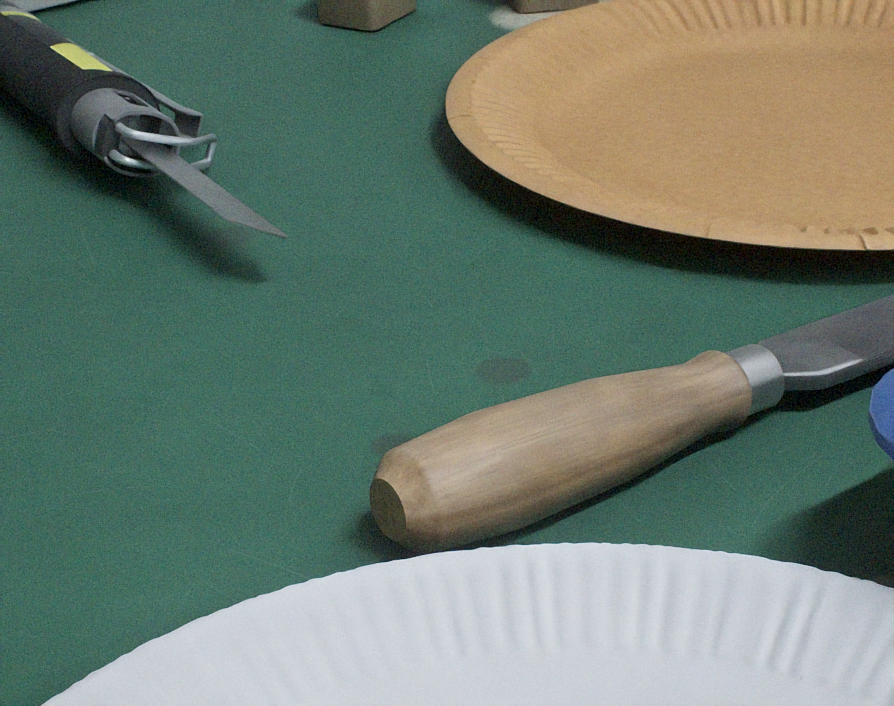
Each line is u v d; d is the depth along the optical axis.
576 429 0.402
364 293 0.511
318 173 0.585
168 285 0.518
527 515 0.397
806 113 0.614
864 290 0.503
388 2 0.704
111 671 0.346
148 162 0.561
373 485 0.393
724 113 0.616
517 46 0.644
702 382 0.426
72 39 0.706
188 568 0.398
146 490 0.426
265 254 0.534
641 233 0.539
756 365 0.435
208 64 0.677
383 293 0.510
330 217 0.556
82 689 0.342
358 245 0.538
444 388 0.463
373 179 0.580
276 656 0.356
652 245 0.532
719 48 0.670
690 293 0.505
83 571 0.398
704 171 0.574
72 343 0.490
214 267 0.528
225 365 0.477
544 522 0.409
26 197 0.575
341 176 0.583
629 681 0.357
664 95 0.632
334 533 0.408
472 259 0.527
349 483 0.426
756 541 0.401
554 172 0.549
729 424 0.432
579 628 0.365
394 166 0.589
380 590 0.369
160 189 0.578
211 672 0.351
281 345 0.485
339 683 0.355
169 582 0.394
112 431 0.449
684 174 0.573
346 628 0.362
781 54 0.665
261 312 0.502
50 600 0.389
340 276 0.520
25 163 0.600
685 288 0.507
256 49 0.690
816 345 0.453
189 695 0.346
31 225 0.557
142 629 0.380
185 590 0.391
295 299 0.509
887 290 0.503
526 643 0.363
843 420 0.444
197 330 0.494
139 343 0.489
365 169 0.587
